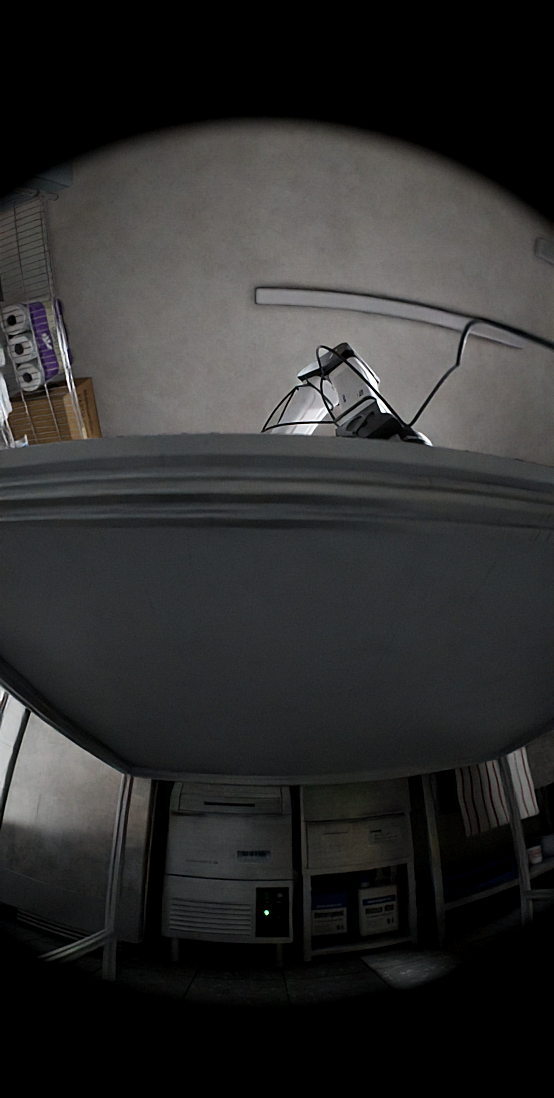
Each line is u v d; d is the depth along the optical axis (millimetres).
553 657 455
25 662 457
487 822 971
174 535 273
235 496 209
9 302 985
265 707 532
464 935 724
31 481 219
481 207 893
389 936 841
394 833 1121
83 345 1514
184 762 873
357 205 1015
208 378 1705
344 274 1286
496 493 222
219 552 286
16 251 890
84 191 894
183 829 1127
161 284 1321
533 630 386
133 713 580
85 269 1212
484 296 1257
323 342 1554
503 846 1329
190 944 944
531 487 228
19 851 858
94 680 482
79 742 686
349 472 225
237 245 1195
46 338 941
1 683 463
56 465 222
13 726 1223
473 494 224
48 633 388
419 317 1352
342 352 487
